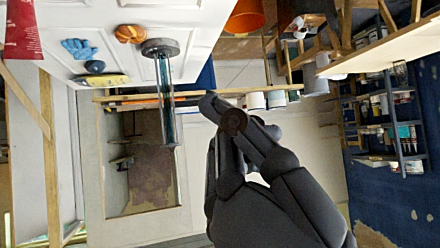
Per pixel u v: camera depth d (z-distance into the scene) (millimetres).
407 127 2837
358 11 2672
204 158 3613
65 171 3082
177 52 1052
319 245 94
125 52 1077
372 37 2919
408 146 2923
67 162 3123
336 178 4104
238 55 3670
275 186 106
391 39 1343
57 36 864
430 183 2826
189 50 1132
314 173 4016
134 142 6055
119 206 4920
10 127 2571
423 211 2934
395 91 2762
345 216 4242
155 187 6437
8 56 550
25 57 562
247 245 102
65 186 3057
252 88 2155
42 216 2757
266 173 111
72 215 3095
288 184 103
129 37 855
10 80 2438
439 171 2721
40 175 2793
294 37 1873
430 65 2709
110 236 3227
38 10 700
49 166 2481
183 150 3555
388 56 1677
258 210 101
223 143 133
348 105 3936
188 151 3567
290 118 4008
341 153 4173
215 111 125
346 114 3997
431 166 2798
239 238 104
